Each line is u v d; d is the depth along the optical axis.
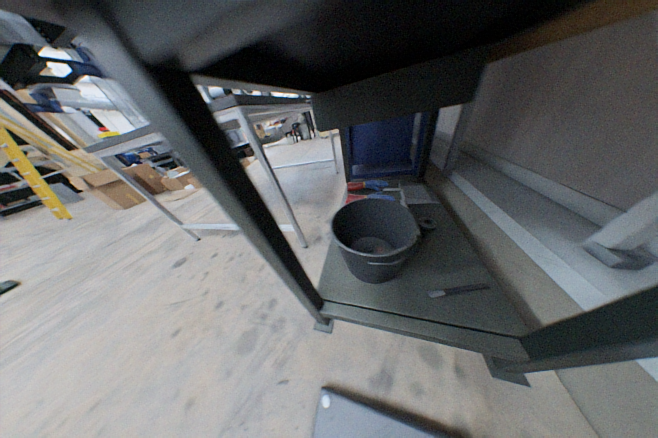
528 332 0.373
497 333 0.386
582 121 0.479
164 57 0.119
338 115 0.577
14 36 2.795
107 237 1.832
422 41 0.423
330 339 0.575
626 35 0.395
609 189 0.427
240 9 0.091
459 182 0.840
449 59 0.422
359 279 0.564
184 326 0.732
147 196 1.041
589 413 0.347
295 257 0.358
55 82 3.714
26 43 2.716
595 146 0.452
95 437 0.489
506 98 0.746
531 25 0.330
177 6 0.095
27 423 0.552
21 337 0.873
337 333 0.586
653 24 0.357
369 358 0.511
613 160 0.419
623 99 0.401
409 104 0.506
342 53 0.363
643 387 0.276
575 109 0.495
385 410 0.407
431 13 0.272
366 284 0.552
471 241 0.752
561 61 0.529
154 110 0.143
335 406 0.414
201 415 0.482
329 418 0.400
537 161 0.612
